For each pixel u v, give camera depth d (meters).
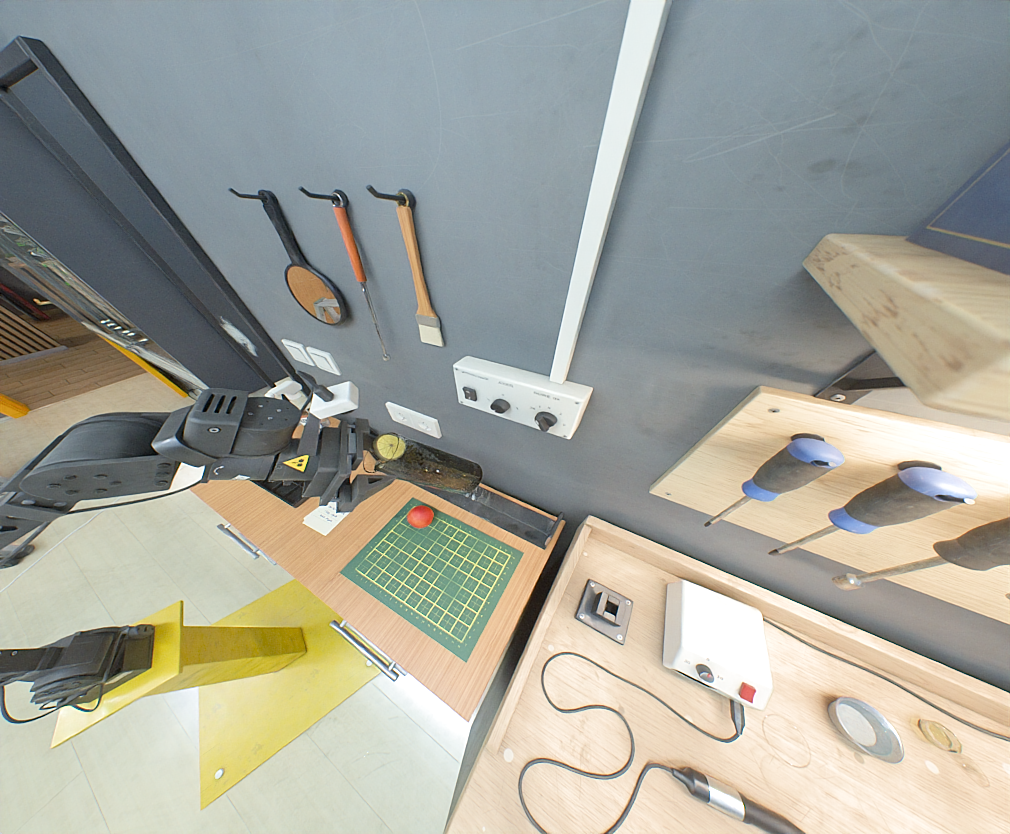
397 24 0.208
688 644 0.424
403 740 0.895
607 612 0.475
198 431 0.223
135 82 0.364
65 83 0.412
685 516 0.471
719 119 0.171
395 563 0.597
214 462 0.260
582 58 0.179
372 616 0.526
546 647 0.474
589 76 0.183
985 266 0.107
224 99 0.320
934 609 0.363
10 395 2.451
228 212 0.467
